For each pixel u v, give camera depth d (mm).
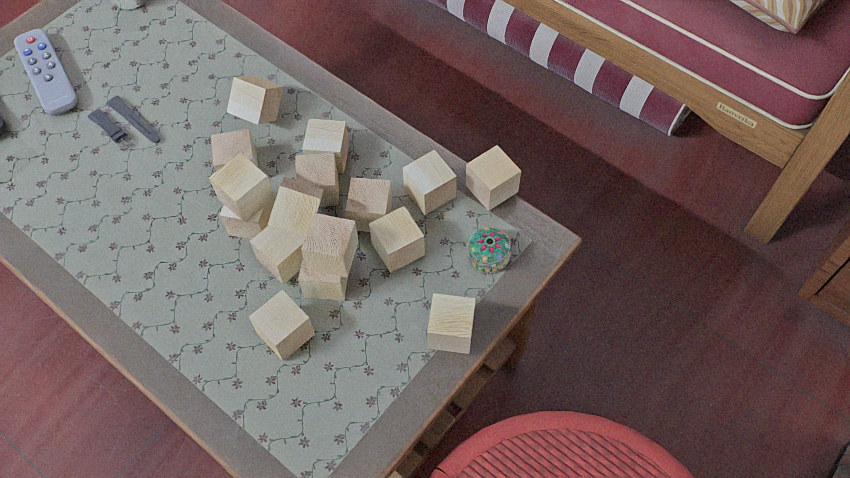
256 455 913
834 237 1530
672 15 1308
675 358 1417
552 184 1601
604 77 1602
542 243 1041
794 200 1391
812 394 1381
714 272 1498
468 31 1805
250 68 1195
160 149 1125
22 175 1107
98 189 1094
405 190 1076
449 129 1672
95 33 1234
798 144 1308
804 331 1438
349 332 984
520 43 1687
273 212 949
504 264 1013
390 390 947
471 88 1725
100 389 1408
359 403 940
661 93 1556
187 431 929
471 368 960
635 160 1625
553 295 1481
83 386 1411
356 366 962
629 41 1390
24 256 1045
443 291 1009
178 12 1253
